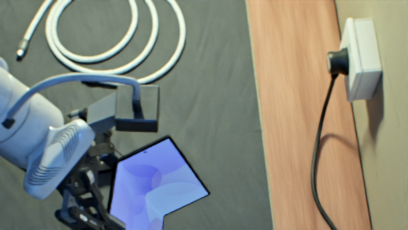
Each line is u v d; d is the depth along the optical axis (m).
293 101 1.249
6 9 1.304
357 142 1.240
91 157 0.909
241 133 1.231
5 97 0.757
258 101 1.248
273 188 1.203
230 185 1.204
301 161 1.217
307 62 1.270
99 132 0.810
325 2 1.305
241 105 1.246
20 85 0.783
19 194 1.202
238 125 1.235
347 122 1.237
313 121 1.238
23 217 1.190
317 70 1.266
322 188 1.203
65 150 0.784
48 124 0.804
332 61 1.067
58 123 0.818
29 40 1.286
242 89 1.255
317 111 1.243
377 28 1.043
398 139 0.988
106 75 0.728
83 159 0.853
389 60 0.996
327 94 1.166
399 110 0.970
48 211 1.193
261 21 1.295
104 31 1.290
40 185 0.786
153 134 1.232
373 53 1.042
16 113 0.760
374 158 1.131
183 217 1.189
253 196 1.198
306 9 1.301
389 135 1.032
